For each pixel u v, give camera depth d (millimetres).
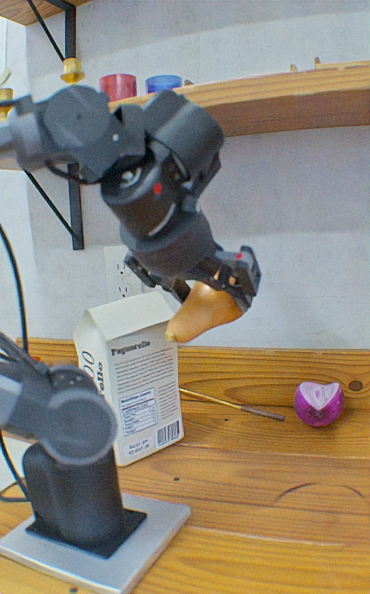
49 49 806
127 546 367
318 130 650
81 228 821
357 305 665
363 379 653
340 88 447
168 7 706
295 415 669
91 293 837
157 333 580
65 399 338
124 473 530
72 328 865
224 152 709
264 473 509
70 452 341
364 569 318
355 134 630
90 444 347
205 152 381
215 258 441
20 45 832
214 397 749
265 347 728
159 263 413
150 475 523
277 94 473
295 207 680
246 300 505
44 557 346
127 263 490
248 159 697
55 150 339
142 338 560
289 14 635
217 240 734
